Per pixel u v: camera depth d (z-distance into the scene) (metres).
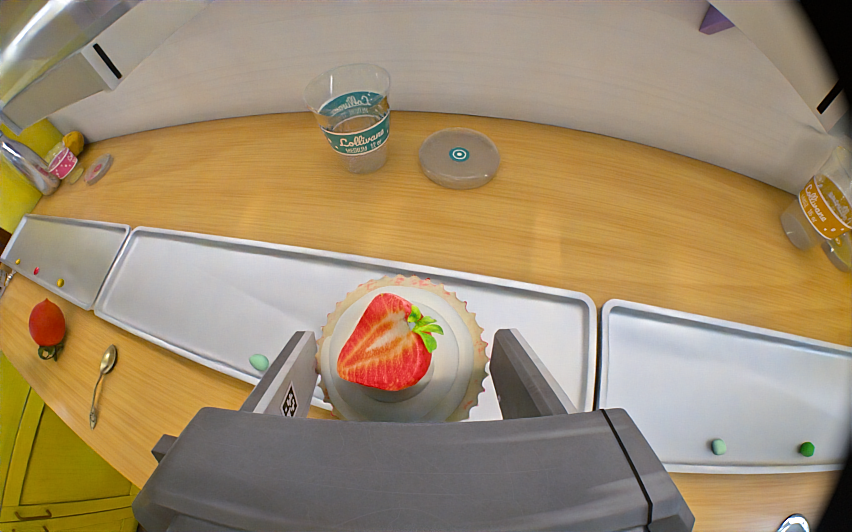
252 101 0.448
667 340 0.207
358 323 0.097
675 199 0.260
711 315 0.203
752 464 0.132
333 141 0.316
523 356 0.090
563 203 0.292
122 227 0.412
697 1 0.133
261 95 0.433
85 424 0.301
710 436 0.161
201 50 0.367
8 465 0.507
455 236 0.303
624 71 0.235
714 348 0.188
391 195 0.341
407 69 0.339
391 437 0.052
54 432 0.662
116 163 0.544
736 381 0.169
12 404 0.541
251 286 0.325
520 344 0.098
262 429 0.056
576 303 0.241
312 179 0.378
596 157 0.306
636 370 0.206
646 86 0.235
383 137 0.318
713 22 0.131
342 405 0.110
